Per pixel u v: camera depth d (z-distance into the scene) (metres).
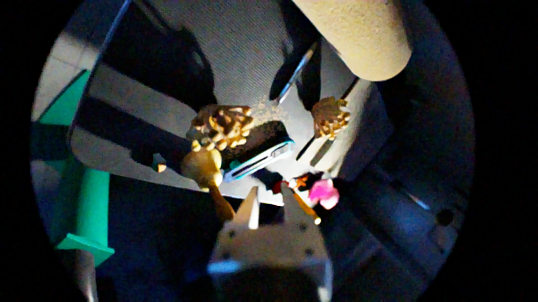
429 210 0.871
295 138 0.484
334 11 0.224
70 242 0.383
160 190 1.144
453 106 0.657
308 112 0.454
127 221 1.145
